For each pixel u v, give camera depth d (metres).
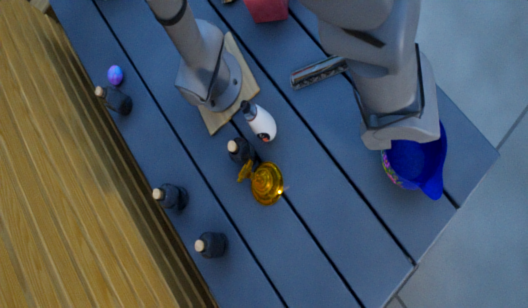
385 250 0.648
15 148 0.661
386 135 0.415
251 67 0.782
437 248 1.112
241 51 0.795
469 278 1.072
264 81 0.768
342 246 0.672
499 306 1.035
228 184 0.758
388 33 0.258
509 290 1.033
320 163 0.707
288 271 0.695
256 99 0.767
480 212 1.089
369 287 0.647
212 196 0.766
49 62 1.032
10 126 0.688
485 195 1.091
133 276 0.729
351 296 0.654
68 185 0.734
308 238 0.693
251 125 0.647
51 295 0.524
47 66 0.995
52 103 0.890
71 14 0.972
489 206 1.083
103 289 0.631
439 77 1.184
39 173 0.679
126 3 0.916
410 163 0.654
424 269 1.114
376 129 0.393
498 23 1.150
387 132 0.406
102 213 0.778
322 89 0.727
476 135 0.629
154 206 1.017
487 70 1.141
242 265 0.724
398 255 0.640
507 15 1.145
